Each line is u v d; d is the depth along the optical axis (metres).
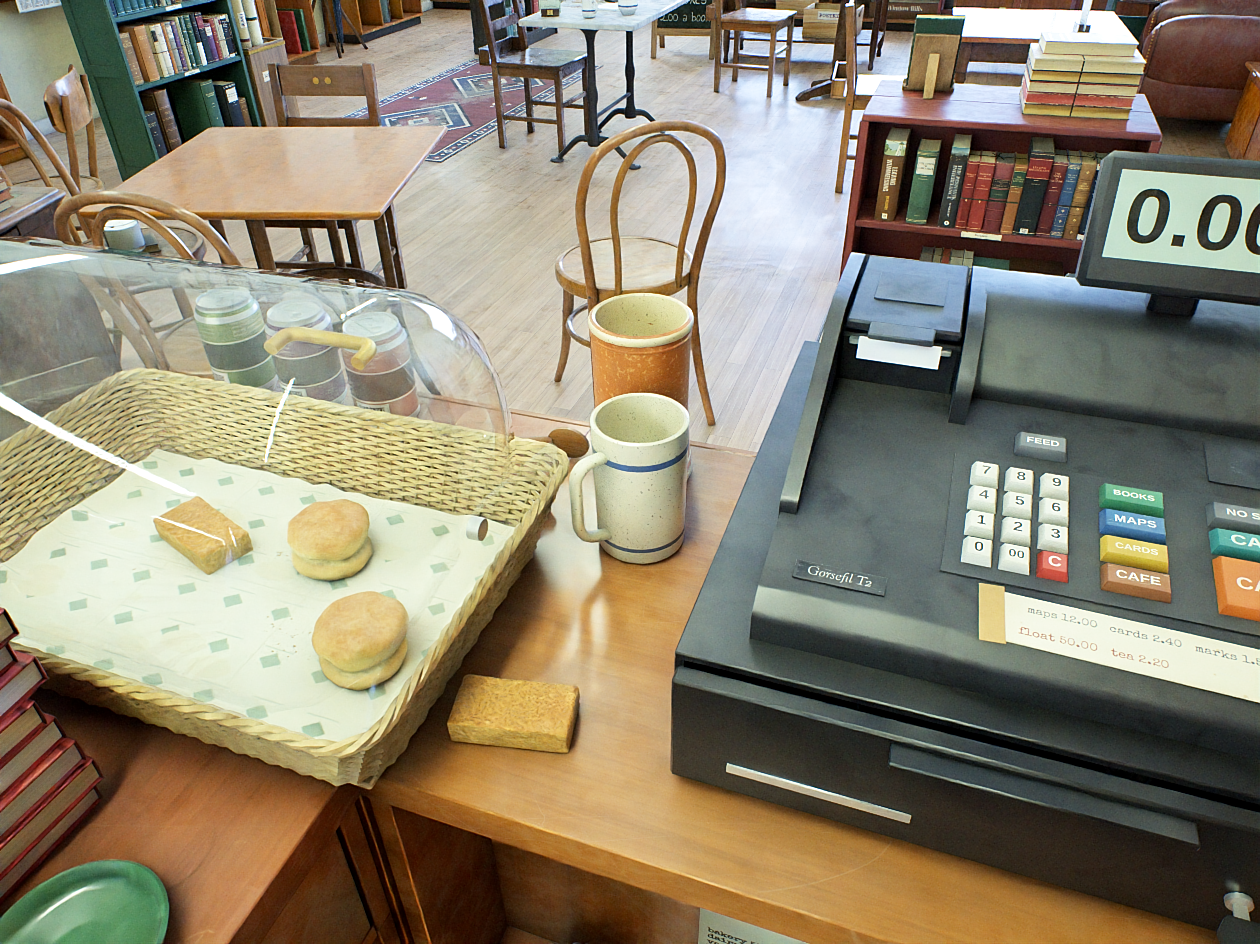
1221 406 0.590
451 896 0.762
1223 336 0.601
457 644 0.633
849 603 0.521
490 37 4.751
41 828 0.543
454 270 3.693
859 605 0.520
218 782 0.598
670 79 6.392
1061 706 0.490
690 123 2.146
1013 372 0.627
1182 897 0.483
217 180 2.347
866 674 0.518
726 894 0.535
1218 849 0.455
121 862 0.528
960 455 0.596
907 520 0.562
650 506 0.726
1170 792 0.458
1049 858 0.501
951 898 0.524
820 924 0.519
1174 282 0.589
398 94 6.163
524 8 7.291
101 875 0.529
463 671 0.672
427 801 0.596
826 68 6.582
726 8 6.066
